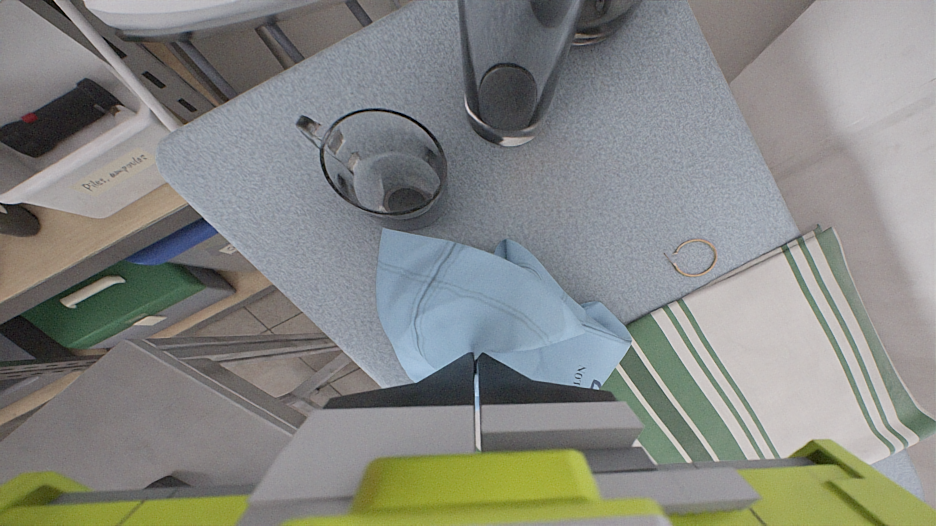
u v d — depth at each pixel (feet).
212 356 1.163
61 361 2.599
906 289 0.983
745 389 0.899
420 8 0.622
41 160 1.518
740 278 0.811
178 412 1.016
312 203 0.689
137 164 1.425
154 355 0.972
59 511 0.188
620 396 0.868
